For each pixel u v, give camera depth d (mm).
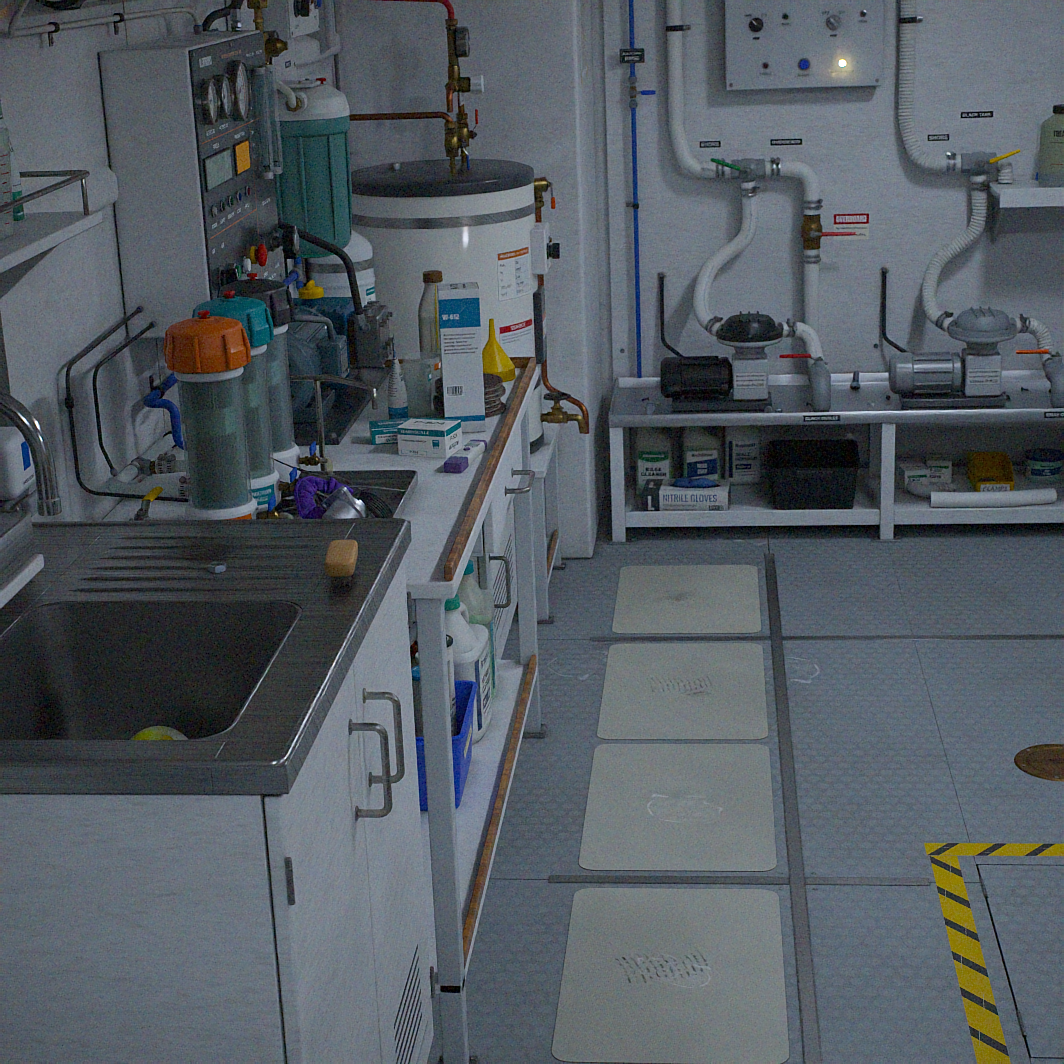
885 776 3892
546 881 3522
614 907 3415
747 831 3678
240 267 3273
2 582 1661
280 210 4033
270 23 4081
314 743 2037
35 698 2327
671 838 3663
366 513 2846
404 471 3149
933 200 5500
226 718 2368
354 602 2308
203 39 3251
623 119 5510
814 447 5641
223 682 2357
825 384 5248
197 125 3063
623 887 3489
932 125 5438
